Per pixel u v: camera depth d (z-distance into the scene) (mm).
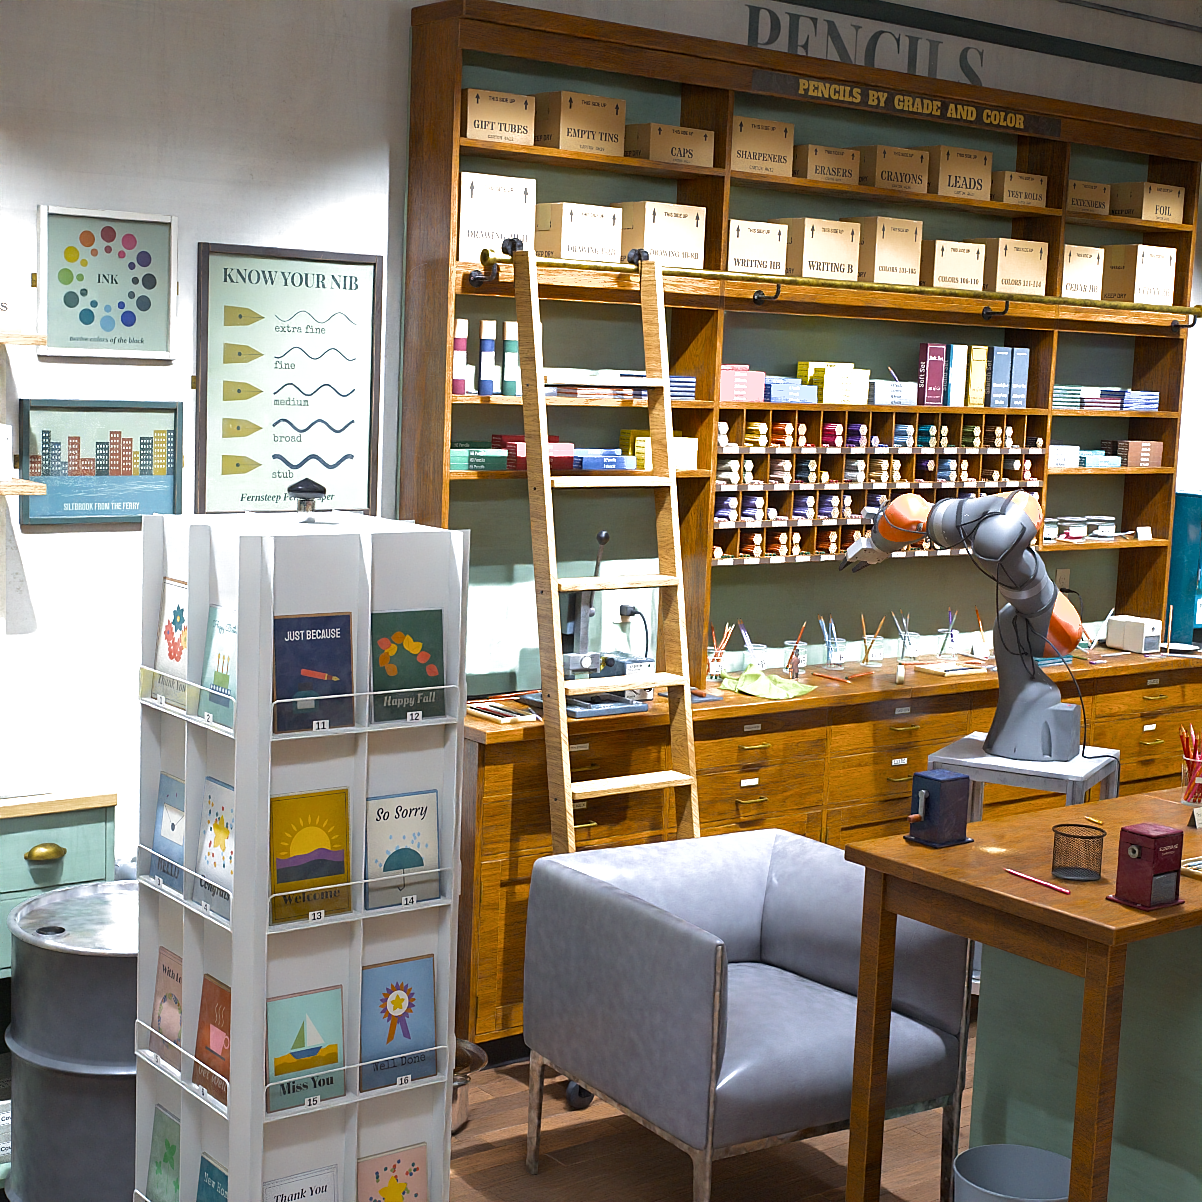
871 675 5871
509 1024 4974
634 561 5546
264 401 4792
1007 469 6267
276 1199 2520
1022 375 6259
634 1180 4354
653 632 5623
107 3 4431
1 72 4304
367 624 2473
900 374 6110
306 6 4736
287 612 2428
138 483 4617
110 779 4678
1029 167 6270
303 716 2439
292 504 4876
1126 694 6378
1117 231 6669
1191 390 7089
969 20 6105
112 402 4537
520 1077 4942
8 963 3901
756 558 5557
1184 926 3422
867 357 6012
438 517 4895
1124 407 6577
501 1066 5015
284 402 4826
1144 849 3417
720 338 5371
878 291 5758
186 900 2546
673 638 4999
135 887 3925
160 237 4572
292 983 2502
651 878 4333
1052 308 6205
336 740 2496
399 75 4917
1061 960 3444
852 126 5850
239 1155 2487
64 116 4404
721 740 5299
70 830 3947
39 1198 3589
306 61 4755
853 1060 3976
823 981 4296
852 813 5652
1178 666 6479
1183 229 6564
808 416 5690
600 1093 4105
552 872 4217
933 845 3797
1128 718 6401
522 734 4841
